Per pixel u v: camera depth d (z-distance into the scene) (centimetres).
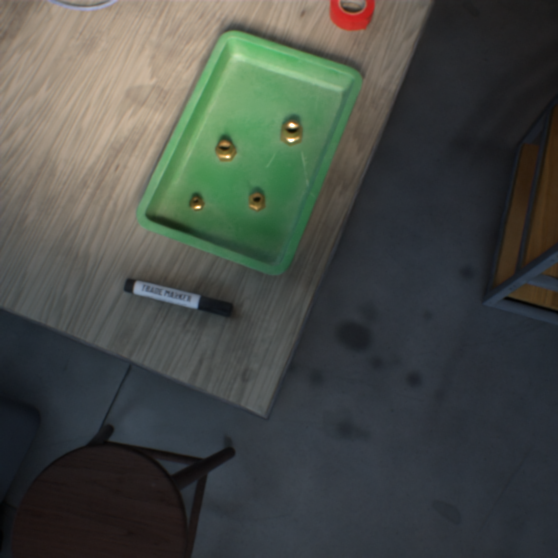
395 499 140.6
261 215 74.4
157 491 99.1
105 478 99.8
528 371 148.5
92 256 73.5
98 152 77.4
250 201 73.5
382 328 151.8
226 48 78.6
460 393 147.2
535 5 178.3
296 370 149.1
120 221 74.7
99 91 79.9
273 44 77.6
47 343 151.5
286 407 146.6
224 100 78.9
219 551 137.8
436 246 157.7
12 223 74.8
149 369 69.8
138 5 83.6
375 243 158.1
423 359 149.5
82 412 146.7
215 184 75.6
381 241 158.2
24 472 142.9
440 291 154.3
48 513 98.4
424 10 83.0
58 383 148.7
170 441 144.6
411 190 162.2
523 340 150.7
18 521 97.9
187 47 81.6
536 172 138.3
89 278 72.7
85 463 100.4
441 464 142.6
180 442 144.5
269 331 70.7
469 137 166.4
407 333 151.4
